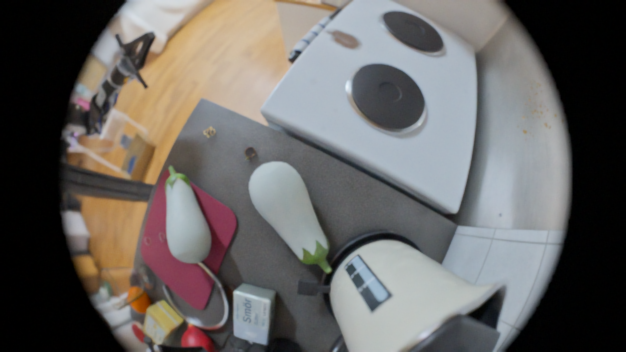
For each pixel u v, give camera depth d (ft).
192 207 0.810
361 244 0.848
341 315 0.525
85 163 4.343
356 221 0.935
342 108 0.980
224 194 0.972
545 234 0.274
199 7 5.178
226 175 0.990
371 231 0.899
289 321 0.841
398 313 0.320
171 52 4.981
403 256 0.579
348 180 0.972
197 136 1.039
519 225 0.444
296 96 0.998
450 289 0.310
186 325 0.815
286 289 0.879
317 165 0.989
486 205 0.728
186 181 0.880
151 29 3.639
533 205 0.392
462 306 0.233
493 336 0.173
